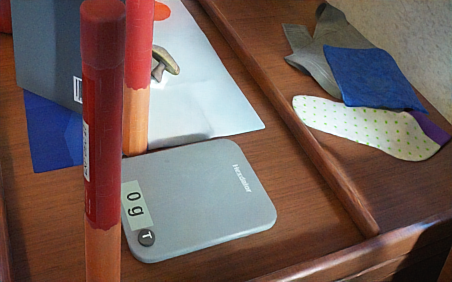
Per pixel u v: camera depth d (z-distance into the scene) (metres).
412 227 0.568
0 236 0.481
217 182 0.592
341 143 0.709
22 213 0.543
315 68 0.813
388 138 0.726
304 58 0.837
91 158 0.400
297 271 0.503
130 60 0.563
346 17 1.009
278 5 0.991
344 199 0.613
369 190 0.648
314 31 0.935
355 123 0.741
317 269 0.511
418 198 0.650
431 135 0.748
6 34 0.788
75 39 0.624
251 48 0.858
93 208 0.423
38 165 0.596
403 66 0.885
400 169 0.687
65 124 0.654
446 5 0.791
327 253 0.526
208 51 0.830
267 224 0.557
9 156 0.601
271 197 0.615
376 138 0.722
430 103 0.819
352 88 0.796
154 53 0.724
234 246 0.554
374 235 0.571
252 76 0.793
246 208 0.569
